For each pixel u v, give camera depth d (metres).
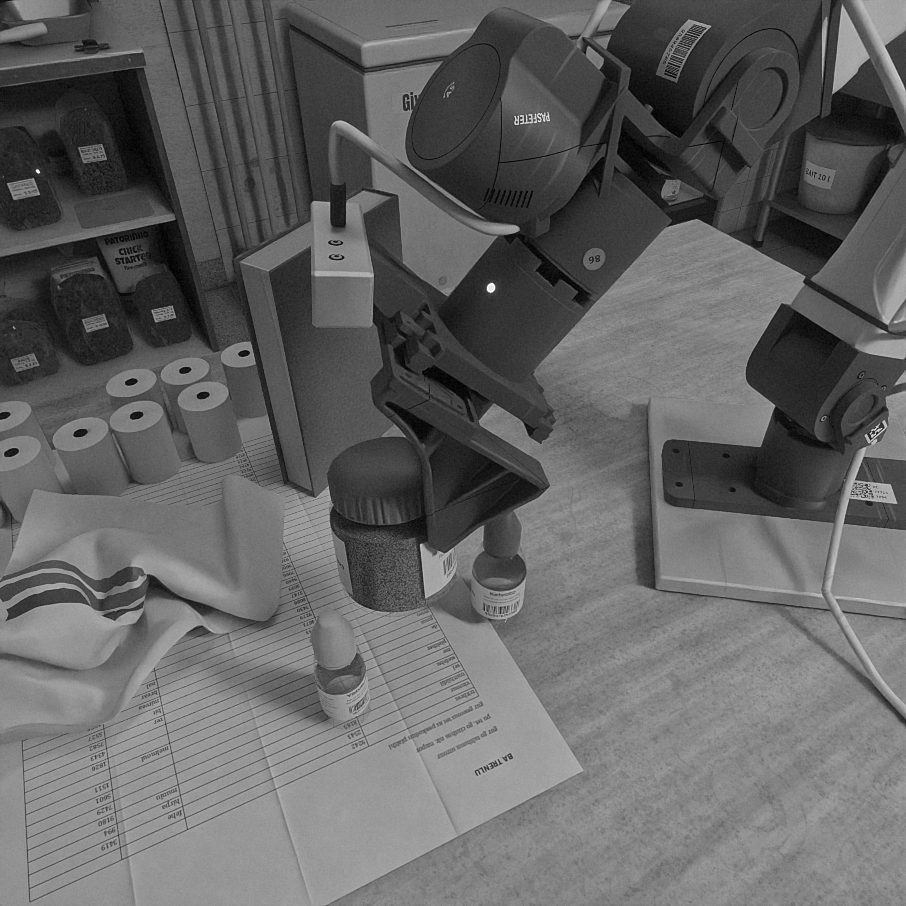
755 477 0.585
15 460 0.565
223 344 2.365
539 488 0.364
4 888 0.393
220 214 2.506
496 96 0.268
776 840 0.406
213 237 2.554
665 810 0.419
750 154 0.306
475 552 0.565
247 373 0.661
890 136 2.415
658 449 0.627
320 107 2.186
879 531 0.553
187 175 2.397
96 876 0.397
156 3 2.093
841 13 0.298
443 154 0.282
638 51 0.318
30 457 0.568
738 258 0.917
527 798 0.424
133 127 2.102
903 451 0.620
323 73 2.072
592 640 0.504
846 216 2.563
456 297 0.358
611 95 0.290
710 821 0.414
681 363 0.749
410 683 0.481
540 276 0.334
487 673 0.486
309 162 2.456
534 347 0.353
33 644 0.444
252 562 0.510
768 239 2.852
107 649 0.490
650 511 0.594
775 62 0.289
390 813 0.419
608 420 0.682
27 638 0.442
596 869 0.396
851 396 0.471
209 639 0.509
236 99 2.323
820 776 0.432
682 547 0.544
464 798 0.425
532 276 0.335
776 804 0.420
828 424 0.489
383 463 0.418
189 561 0.507
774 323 0.501
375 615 0.522
